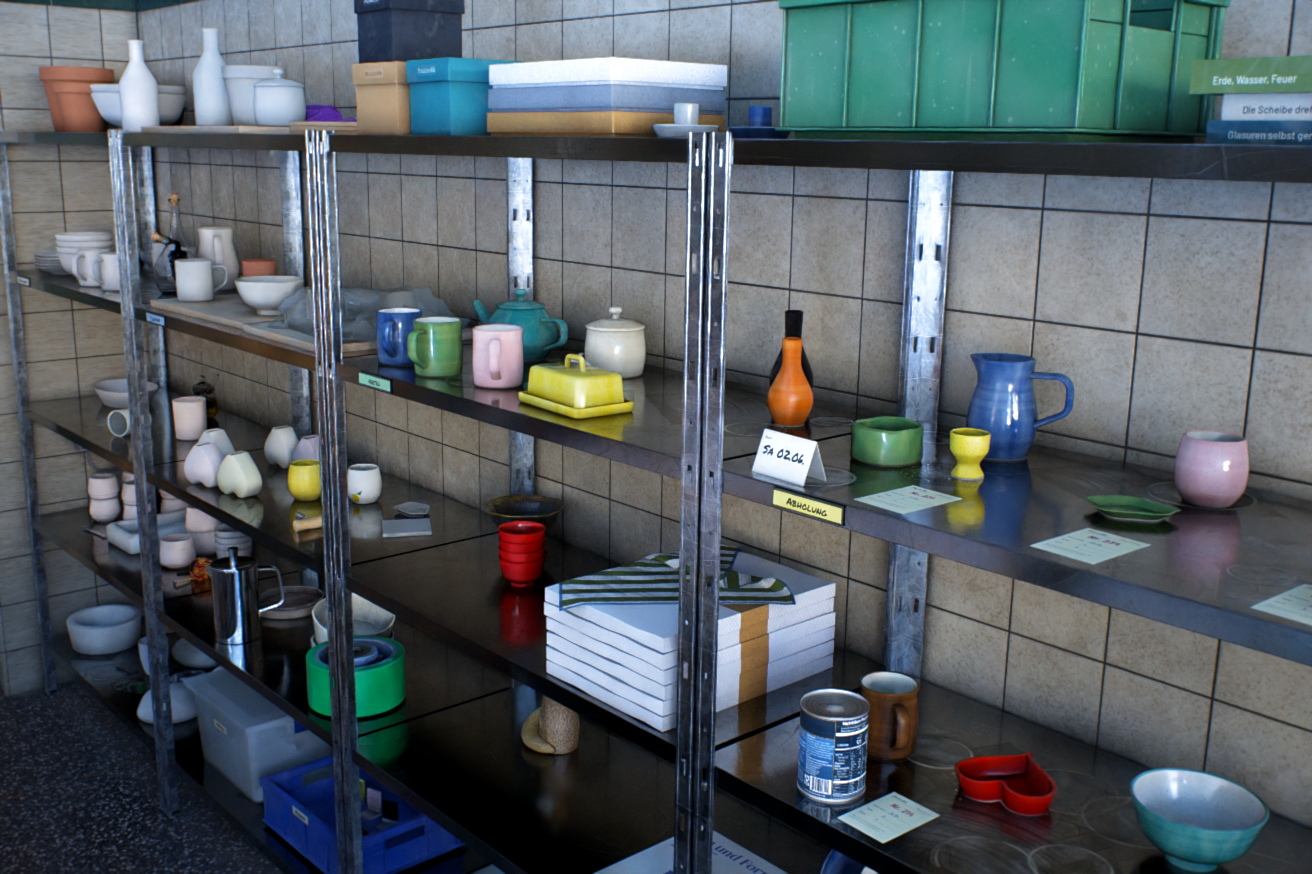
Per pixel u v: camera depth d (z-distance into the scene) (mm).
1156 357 1640
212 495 2938
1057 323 1742
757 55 2079
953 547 1358
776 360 1974
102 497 3920
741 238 2161
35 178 3857
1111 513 1413
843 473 1598
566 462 2616
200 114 2954
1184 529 1384
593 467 2551
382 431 3168
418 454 3053
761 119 1756
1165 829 1433
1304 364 1504
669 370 2306
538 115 1881
